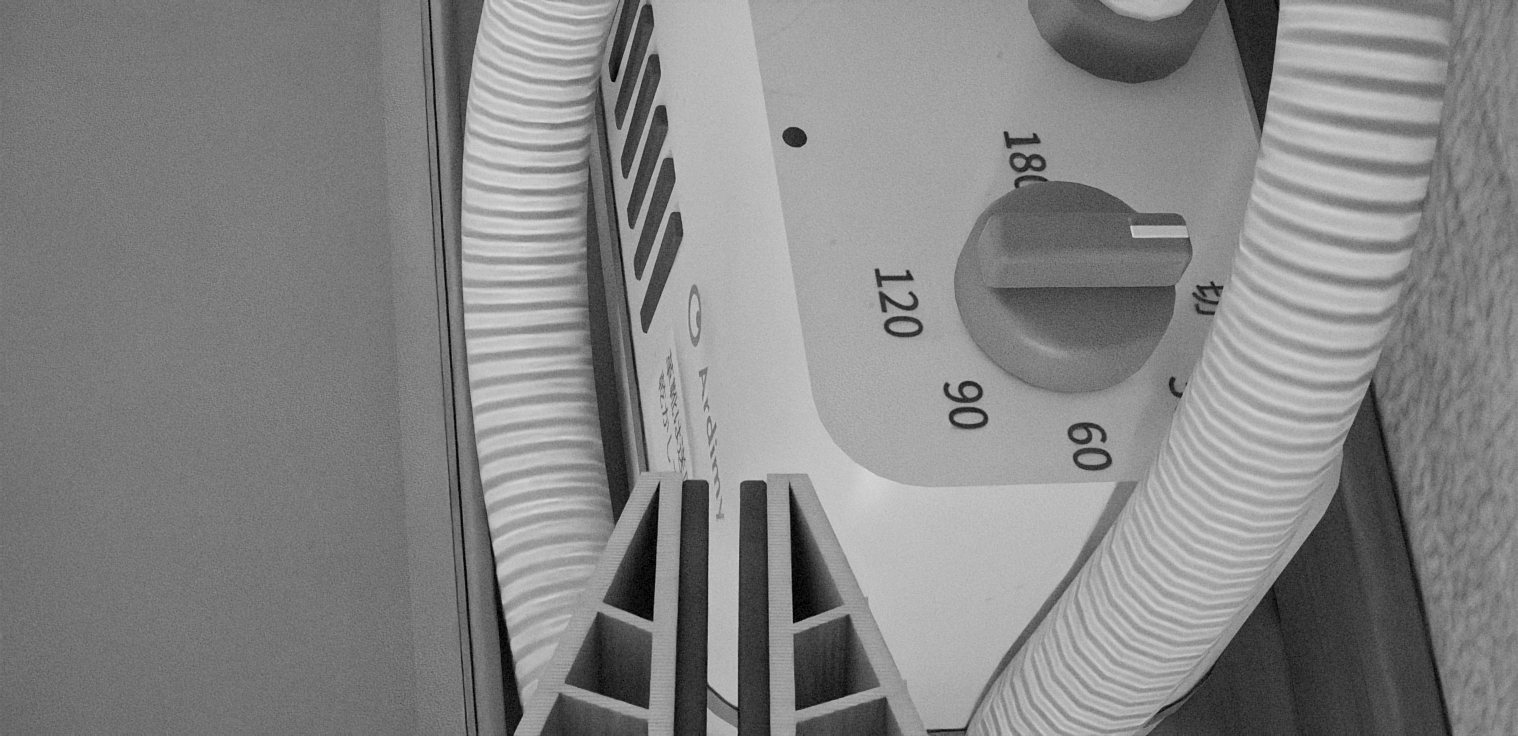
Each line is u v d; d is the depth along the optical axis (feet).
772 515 0.632
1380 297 1.116
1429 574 1.579
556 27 1.511
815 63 1.413
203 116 1.729
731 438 1.359
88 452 1.588
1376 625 1.567
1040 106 1.428
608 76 1.656
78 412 1.601
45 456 1.581
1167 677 1.277
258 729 1.520
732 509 1.366
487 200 1.558
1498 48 1.501
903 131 1.401
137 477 1.587
